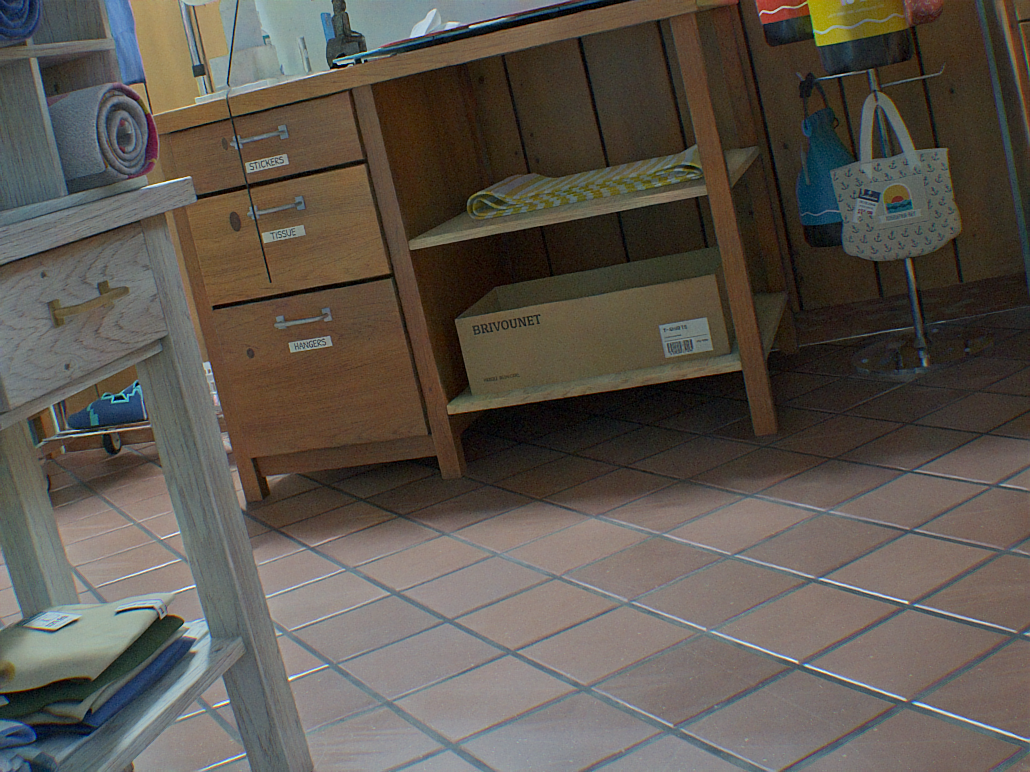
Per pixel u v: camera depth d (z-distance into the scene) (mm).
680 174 2908
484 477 2976
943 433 2508
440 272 3171
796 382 3136
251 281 3074
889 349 3141
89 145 1538
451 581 2378
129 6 3786
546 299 3332
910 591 1867
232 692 1708
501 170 3637
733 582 2075
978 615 1728
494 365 3016
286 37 3732
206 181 3067
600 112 3531
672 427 3022
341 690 2005
